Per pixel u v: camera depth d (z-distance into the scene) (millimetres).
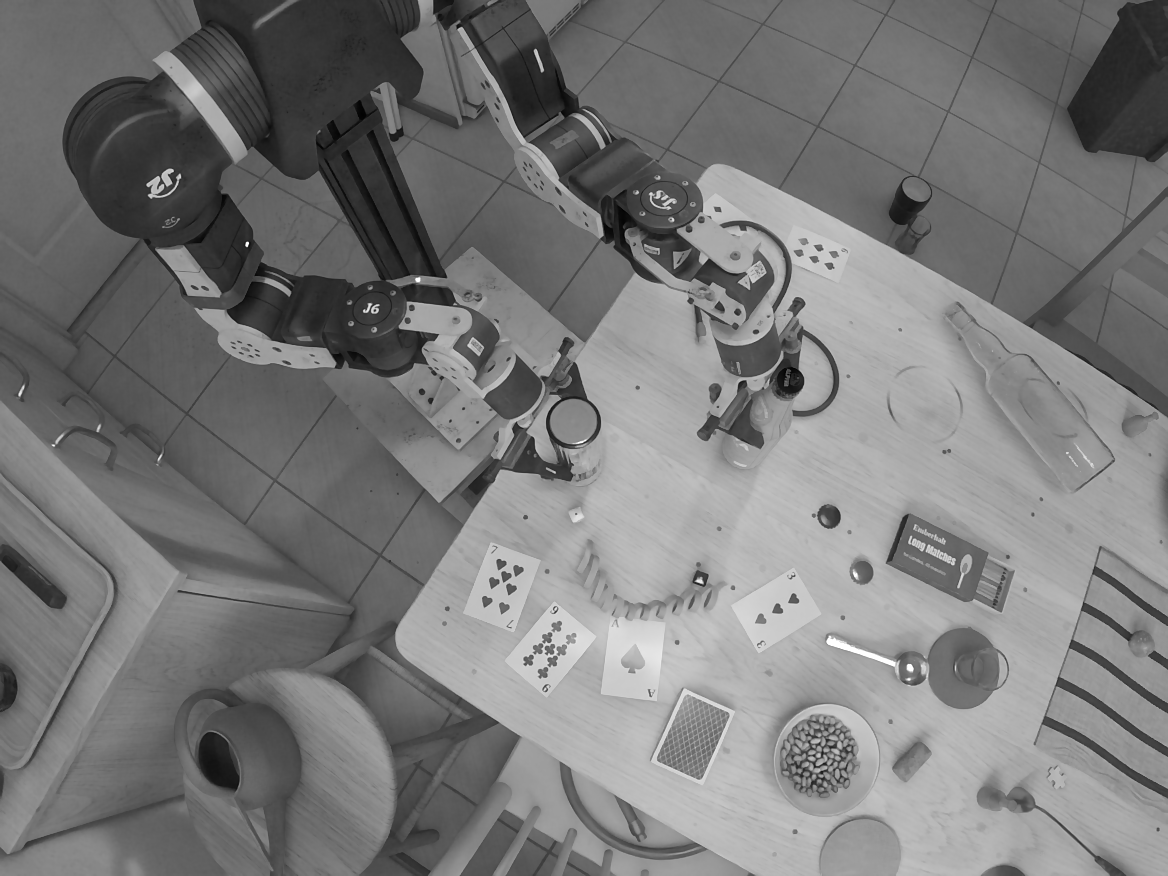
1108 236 1787
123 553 712
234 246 529
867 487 796
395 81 521
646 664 733
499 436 675
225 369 1655
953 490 793
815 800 660
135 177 406
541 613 753
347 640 1446
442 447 1094
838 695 721
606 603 732
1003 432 817
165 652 764
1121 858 645
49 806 651
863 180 1830
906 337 859
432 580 764
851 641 733
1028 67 2010
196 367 1658
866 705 716
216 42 411
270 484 1559
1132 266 978
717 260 511
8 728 639
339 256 1756
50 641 673
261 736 733
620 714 718
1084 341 1172
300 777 794
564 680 730
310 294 610
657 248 554
